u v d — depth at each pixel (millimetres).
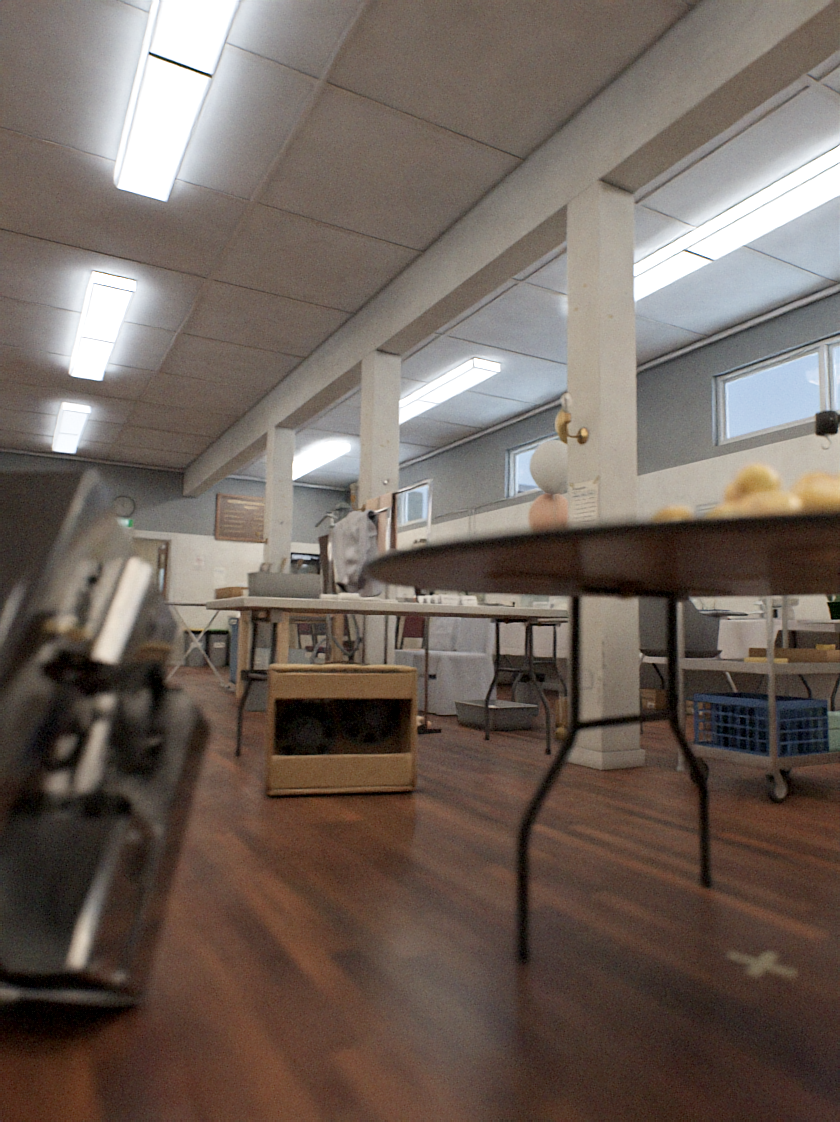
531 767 3421
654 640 3774
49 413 9491
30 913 1091
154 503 12382
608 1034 1136
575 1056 1075
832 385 5801
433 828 2318
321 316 6421
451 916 1599
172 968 1330
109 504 1344
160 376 8023
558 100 3779
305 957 1384
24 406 9208
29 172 4459
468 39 3402
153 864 1251
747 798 2839
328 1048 1084
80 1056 1052
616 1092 991
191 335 6868
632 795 2855
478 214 4674
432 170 4369
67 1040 1092
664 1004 1232
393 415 5992
